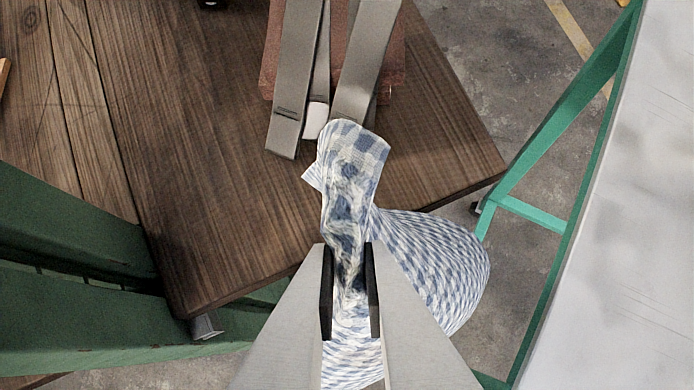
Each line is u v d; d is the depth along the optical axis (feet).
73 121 1.254
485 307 4.353
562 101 2.208
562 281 1.137
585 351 1.102
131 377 4.132
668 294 1.134
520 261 4.449
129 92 1.275
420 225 0.839
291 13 0.991
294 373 0.252
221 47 1.308
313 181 0.804
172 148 1.241
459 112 1.278
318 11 0.971
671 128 1.231
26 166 1.222
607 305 1.126
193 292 1.162
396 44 1.135
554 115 2.337
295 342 0.280
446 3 5.026
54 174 1.219
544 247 4.482
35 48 1.306
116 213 1.200
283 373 0.252
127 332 0.890
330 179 0.407
